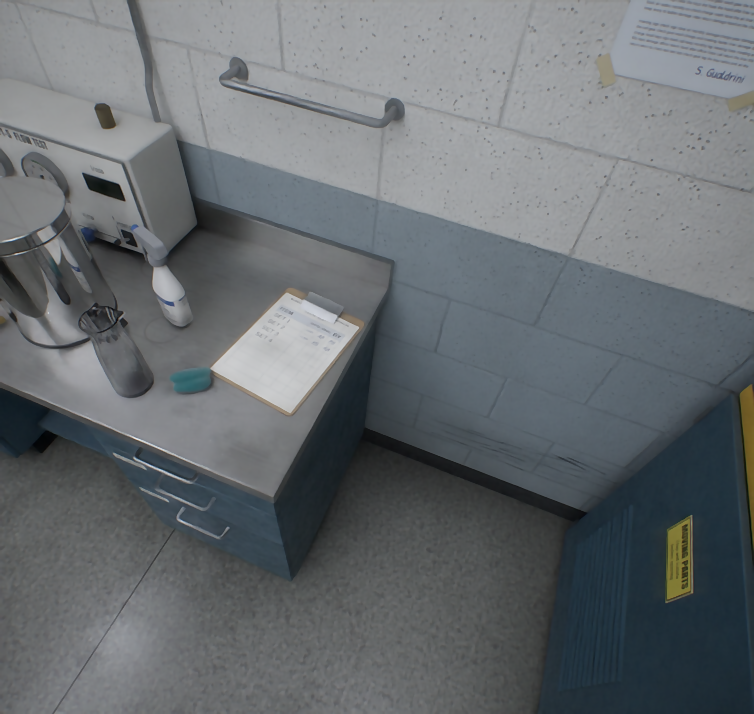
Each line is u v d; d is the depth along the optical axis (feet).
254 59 3.187
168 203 3.954
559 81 2.634
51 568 5.330
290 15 2.906
